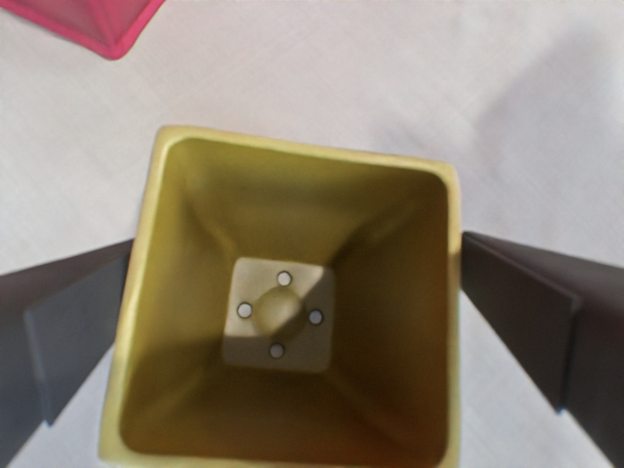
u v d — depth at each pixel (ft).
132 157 0.664
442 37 0.823
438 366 0.376
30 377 0.229
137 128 0.677
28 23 0.693
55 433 0.552
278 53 0.754
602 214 0.779
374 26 0.803
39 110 0.659
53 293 0.252
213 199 0.518
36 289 0.251
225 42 0.743
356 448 0.381
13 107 0.654
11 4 0.679
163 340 0.420
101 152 0.658
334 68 0.765
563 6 0.900
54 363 0.247
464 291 0.398
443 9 0.842
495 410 0.654
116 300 0.331
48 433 0.551
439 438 0.358
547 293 0.256
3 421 0.207
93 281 0.296
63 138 0.654
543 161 0.787
